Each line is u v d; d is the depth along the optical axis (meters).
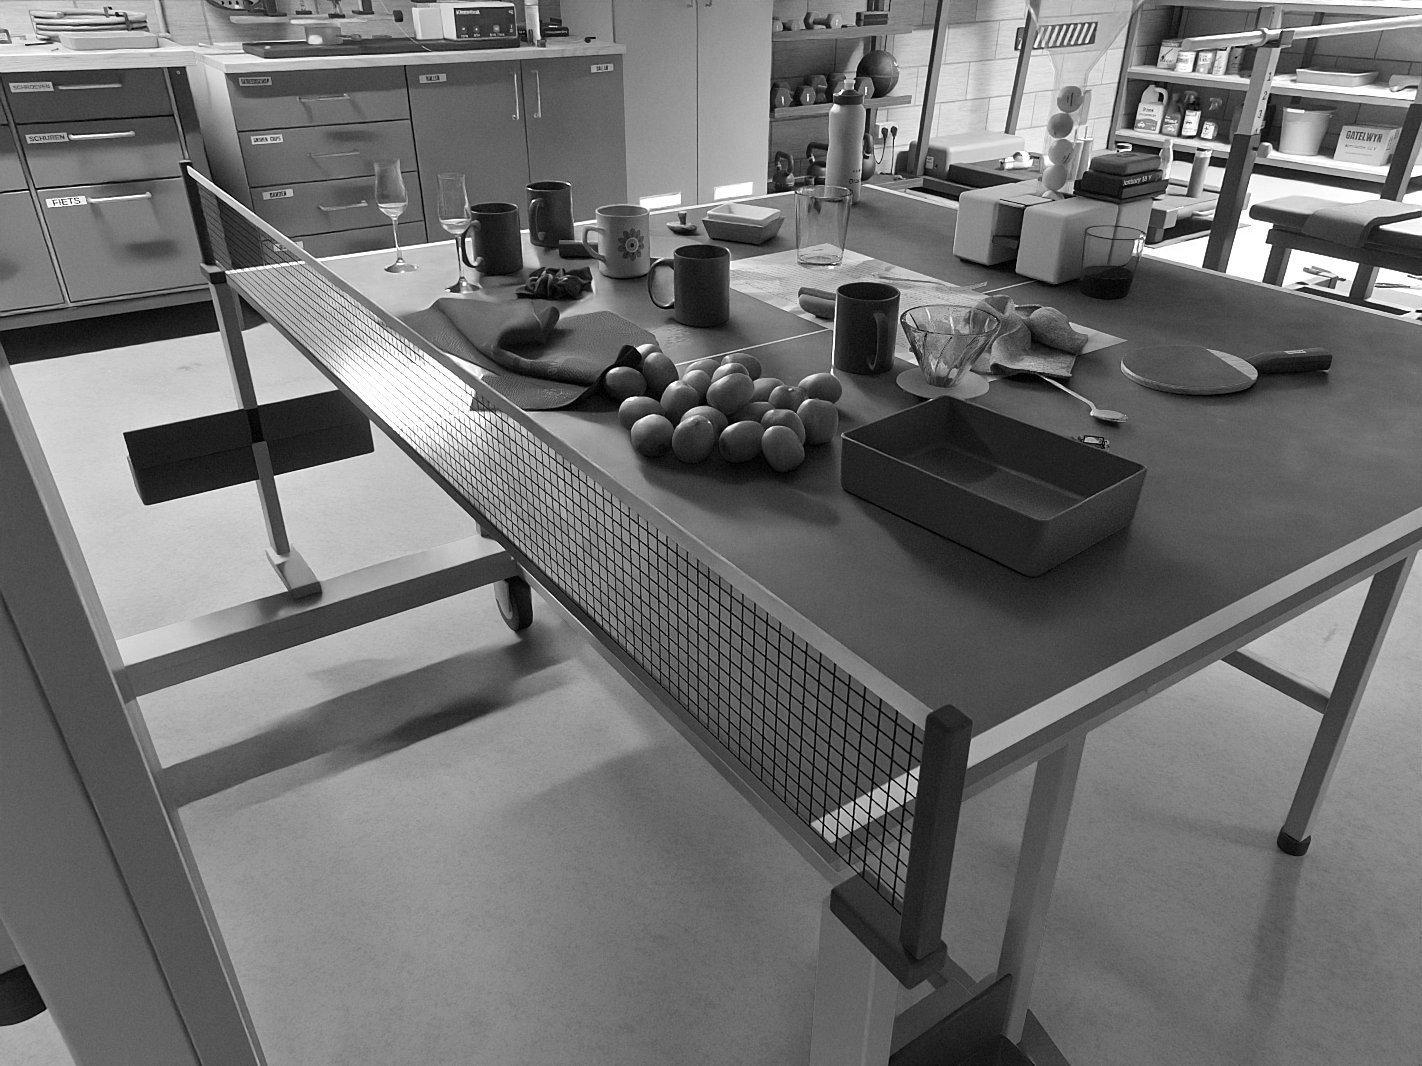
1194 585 0.932
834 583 0.930
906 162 6.132
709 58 4.634
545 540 0.906
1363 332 1.523
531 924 1.549
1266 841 1.705
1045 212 1.676
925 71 5.942
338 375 1.354
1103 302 1.645
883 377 1.364
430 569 2.023
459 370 0.961
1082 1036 1.402
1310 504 1.066
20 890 0.395
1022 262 1.735
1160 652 0.845
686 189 4.832
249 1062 0.467
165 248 3.572
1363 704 2.009
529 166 4.245
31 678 0.366
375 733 1.913
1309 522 1.033
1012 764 0.797
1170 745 1.901
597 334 1.492
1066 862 1.660
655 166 4.695
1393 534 1.014
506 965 1.489
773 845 1.684
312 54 3.694
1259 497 1.078
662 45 4.486
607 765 1.842
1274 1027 1.420
